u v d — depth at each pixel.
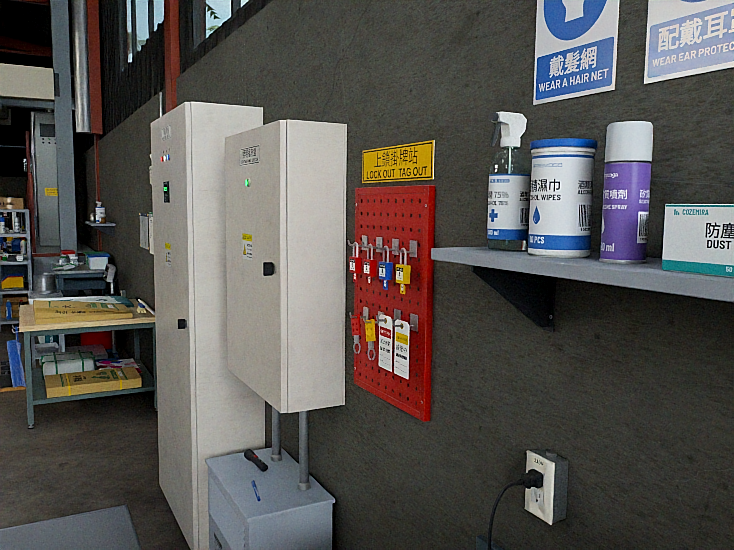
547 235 1.021
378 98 1.827
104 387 4.786
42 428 4.561
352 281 2.020
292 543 2.105
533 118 1.278
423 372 1.634
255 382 2.213
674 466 1.028
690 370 0.996
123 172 6.515
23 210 7.873
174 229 2.823
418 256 1.636
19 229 7.980
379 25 1.805
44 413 4.884
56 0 8.154
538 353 1.293
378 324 1.831
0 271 8.688
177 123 2.682
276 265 1.980
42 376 5.085
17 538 3.059
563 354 1.232
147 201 5.317
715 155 0.946
